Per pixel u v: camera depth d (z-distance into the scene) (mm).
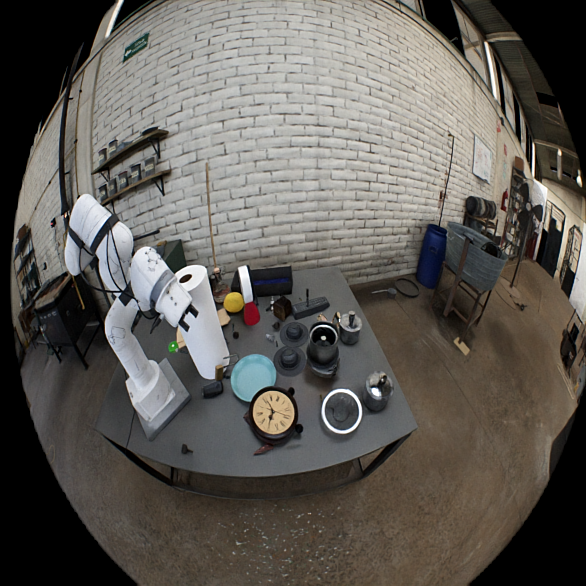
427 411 1013
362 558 394
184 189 1349
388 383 456
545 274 2604
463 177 1956
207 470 319
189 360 578
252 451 379
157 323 283
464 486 496
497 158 1870
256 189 1536
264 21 829
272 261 1868
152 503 454
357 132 1492
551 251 2264
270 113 1278
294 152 1472
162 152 1133
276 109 1269
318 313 783
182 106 1022
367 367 573
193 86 972
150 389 370
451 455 709
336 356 522
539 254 3127
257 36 900
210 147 1271
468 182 2012
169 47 664
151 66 682
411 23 862
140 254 276
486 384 995
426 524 434
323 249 1956
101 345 1269
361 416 416
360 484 746
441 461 709
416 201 1959
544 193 2135
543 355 788
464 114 1487
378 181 1757
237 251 1737
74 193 751
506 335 1319
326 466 354
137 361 344
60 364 703
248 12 734
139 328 664
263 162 1450
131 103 769
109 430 274
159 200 1303
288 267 958
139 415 357
